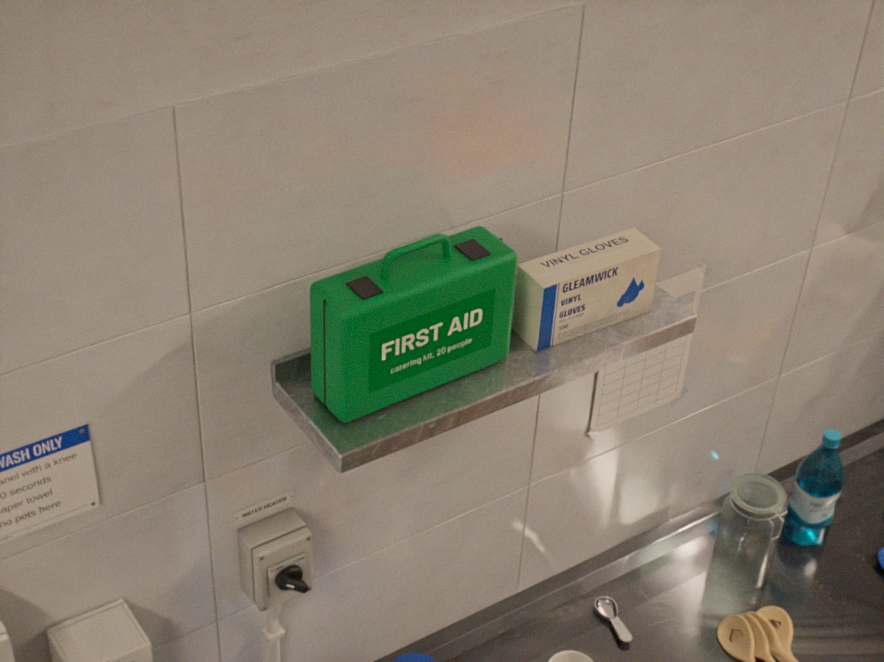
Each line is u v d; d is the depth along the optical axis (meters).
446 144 1.887
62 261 1.648
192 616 2.135
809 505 2.739
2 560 1.857
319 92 1.720
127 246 1.688
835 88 2.302
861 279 2.684
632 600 2.673
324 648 2.374
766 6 2.094
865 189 2.518
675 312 2.097
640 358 2.410
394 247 1.942
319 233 1.848
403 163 1.862
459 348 1.907
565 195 2.078
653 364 2.442
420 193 1.910
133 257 1.702
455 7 1.771
